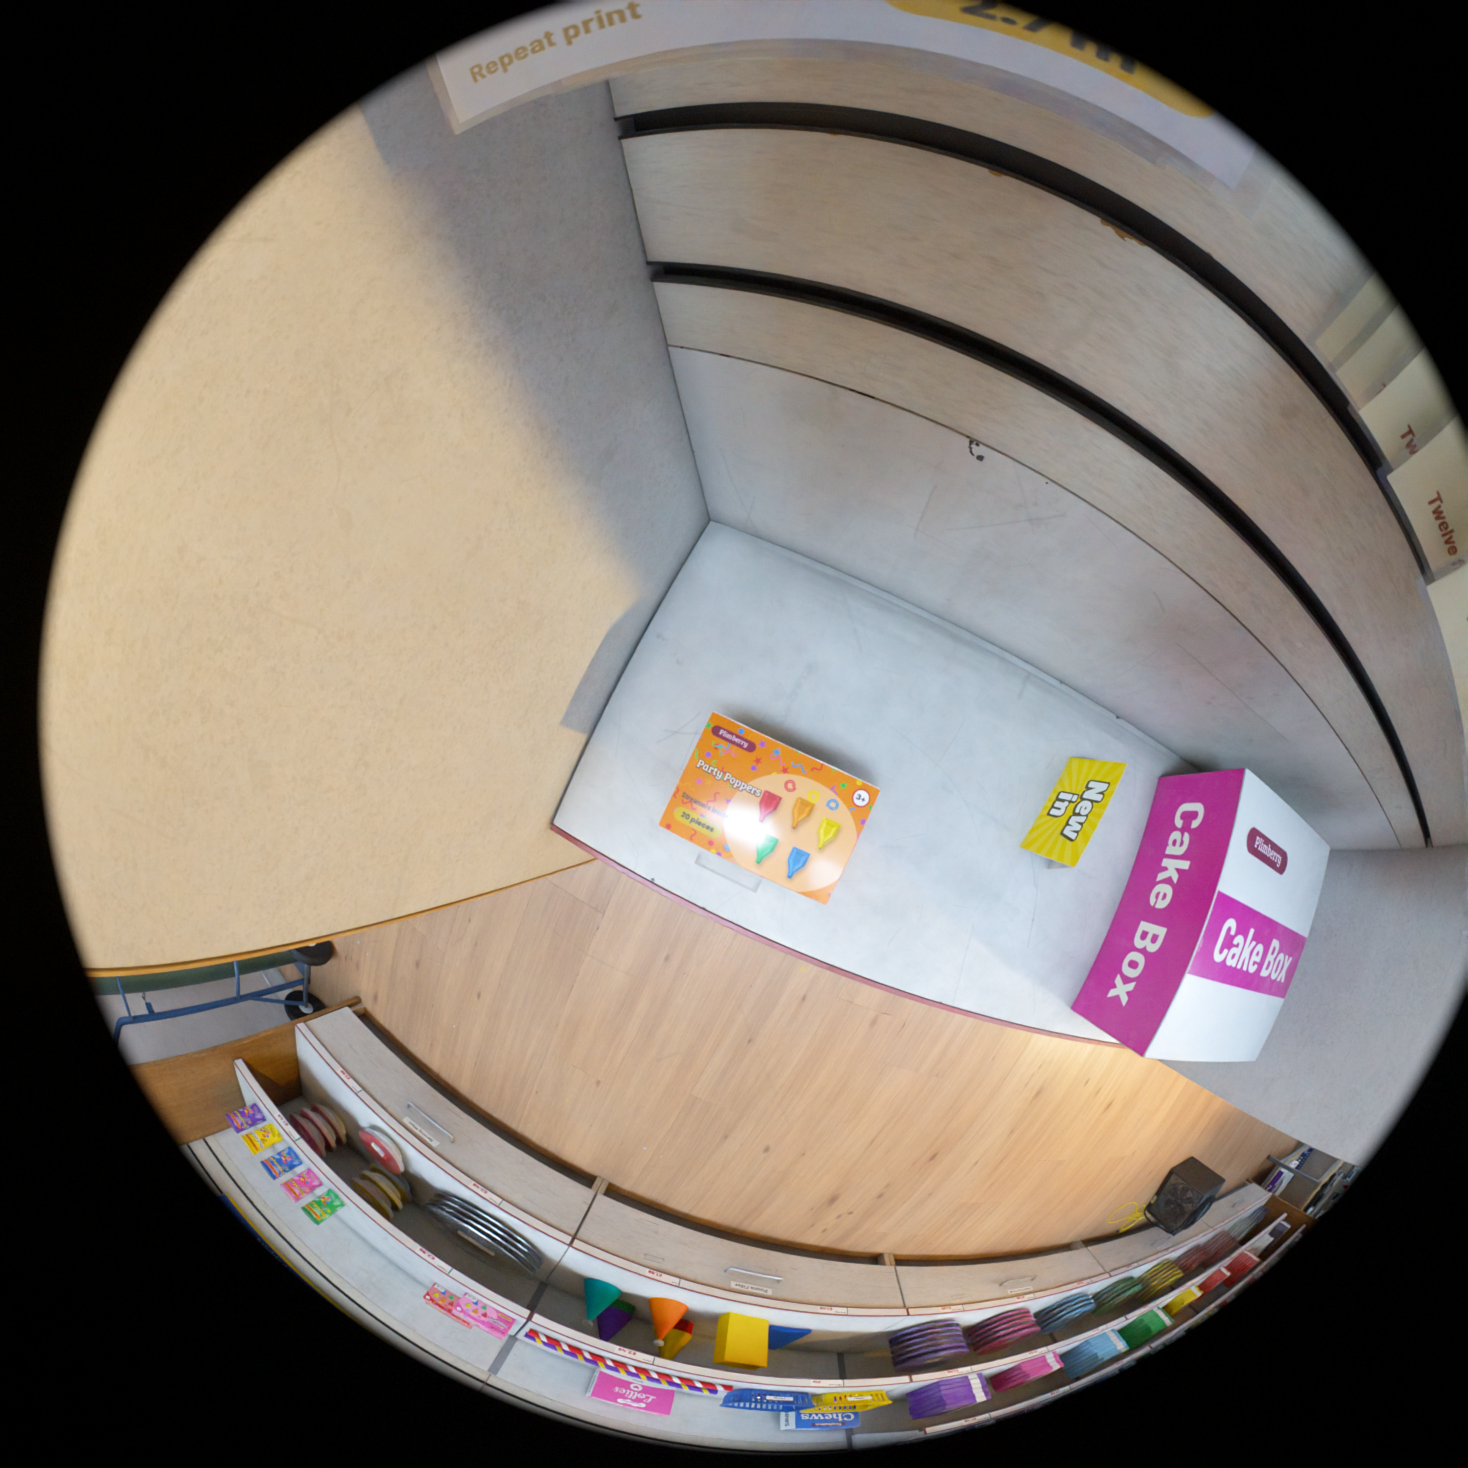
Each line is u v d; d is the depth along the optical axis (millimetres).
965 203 88
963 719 410
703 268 173
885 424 236
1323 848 248
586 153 78
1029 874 384
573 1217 603
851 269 142
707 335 213
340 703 138
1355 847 248
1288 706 215
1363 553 82
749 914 381
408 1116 618
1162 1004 245
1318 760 224
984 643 423
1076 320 115
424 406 116
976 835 392
